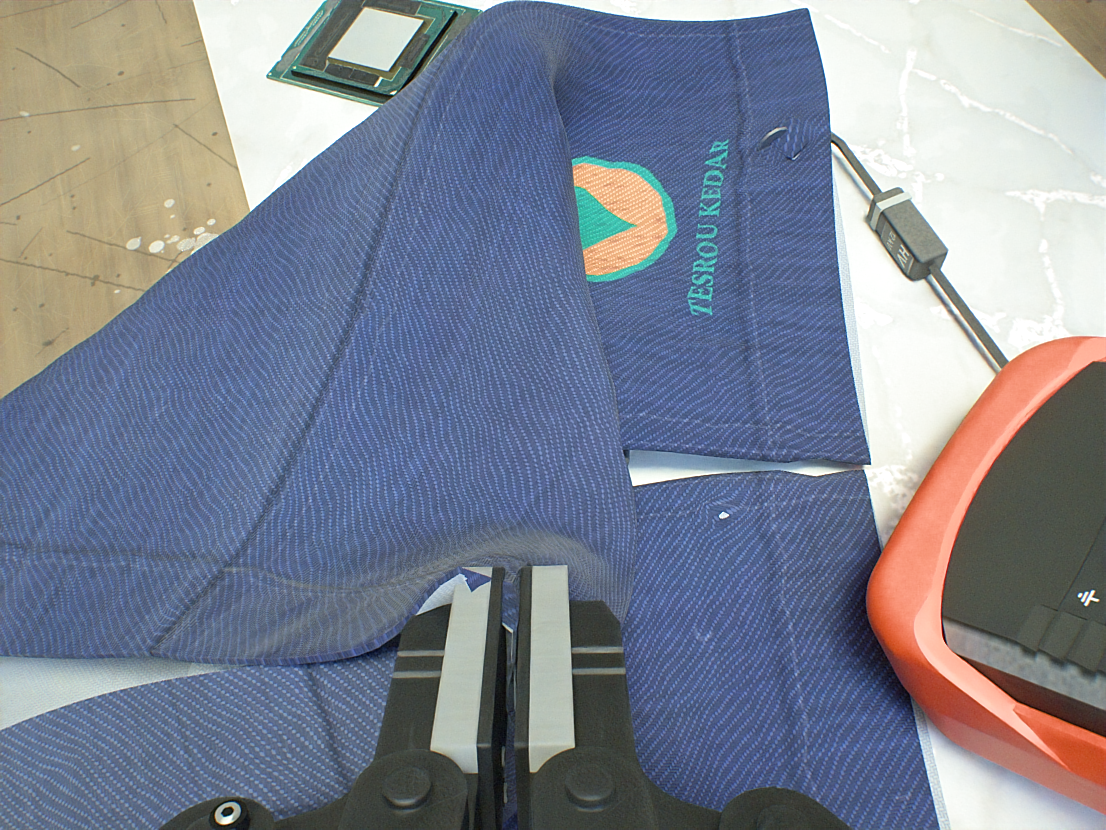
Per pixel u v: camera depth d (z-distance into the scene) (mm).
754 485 186
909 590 146
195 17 303
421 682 114
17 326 250
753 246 218
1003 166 225
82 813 145
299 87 275
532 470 183
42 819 146
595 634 122
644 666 176
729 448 188
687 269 216
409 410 188
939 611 142
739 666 173
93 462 197
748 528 182
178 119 280
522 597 123
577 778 91
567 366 181
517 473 183
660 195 232
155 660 195
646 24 252
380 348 191
